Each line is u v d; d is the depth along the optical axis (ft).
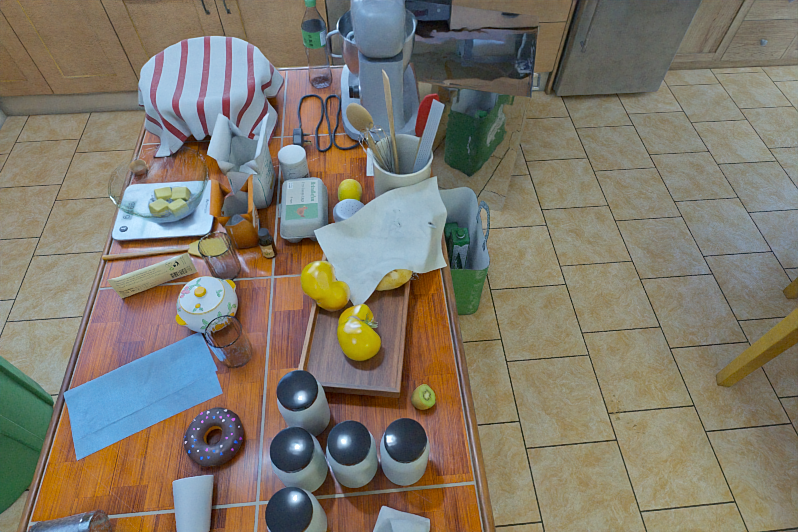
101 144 8.613
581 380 6.277
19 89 8.450
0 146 8.557
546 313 6.821
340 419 2.992
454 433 2.953
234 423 2.852
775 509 5.453
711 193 8.136
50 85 8.444
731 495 5.530
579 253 7.409
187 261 3.472
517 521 5.359
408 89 4.621
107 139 8.686
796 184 8.280
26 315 6.700
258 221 3.735
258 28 8.003
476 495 2.765
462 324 6.709
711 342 6.601
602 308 6.877
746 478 5.634
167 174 4.128
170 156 4.249
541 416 6.011
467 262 7.285
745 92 9.679
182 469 2.818
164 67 4.226
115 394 3.049
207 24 7.851
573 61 8.725
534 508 5.433
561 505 5.453
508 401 6.111
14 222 7.609
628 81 9.169
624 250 7.451
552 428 5.931
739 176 8.368
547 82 9.424
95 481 2.776
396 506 2.725
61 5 7.439
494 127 6.598
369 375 3.022
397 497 2.750
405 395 3.081
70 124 8.899
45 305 6.792
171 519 2.673
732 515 5.414
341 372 3.031
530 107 9.326
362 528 2.661
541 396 6.153
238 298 3.461
